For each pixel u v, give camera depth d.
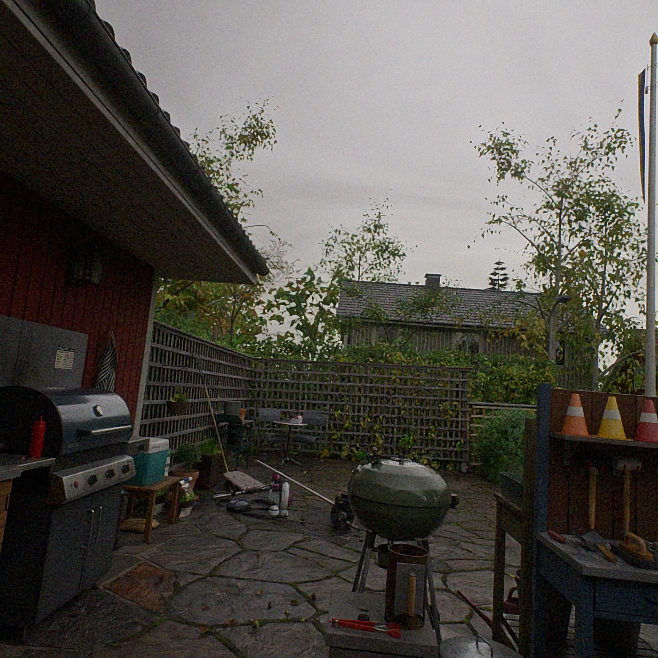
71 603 2.927
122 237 3.990
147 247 4.229
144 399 5.167
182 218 3.396
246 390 10.095
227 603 3.090
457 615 3.205
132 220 3.534
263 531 4.684
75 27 1.752
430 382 10.274
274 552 4.113
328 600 3.259
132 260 4.536
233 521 4.941
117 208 3.309
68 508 2.654
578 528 2.237
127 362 4.583
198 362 6.907
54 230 3.370
